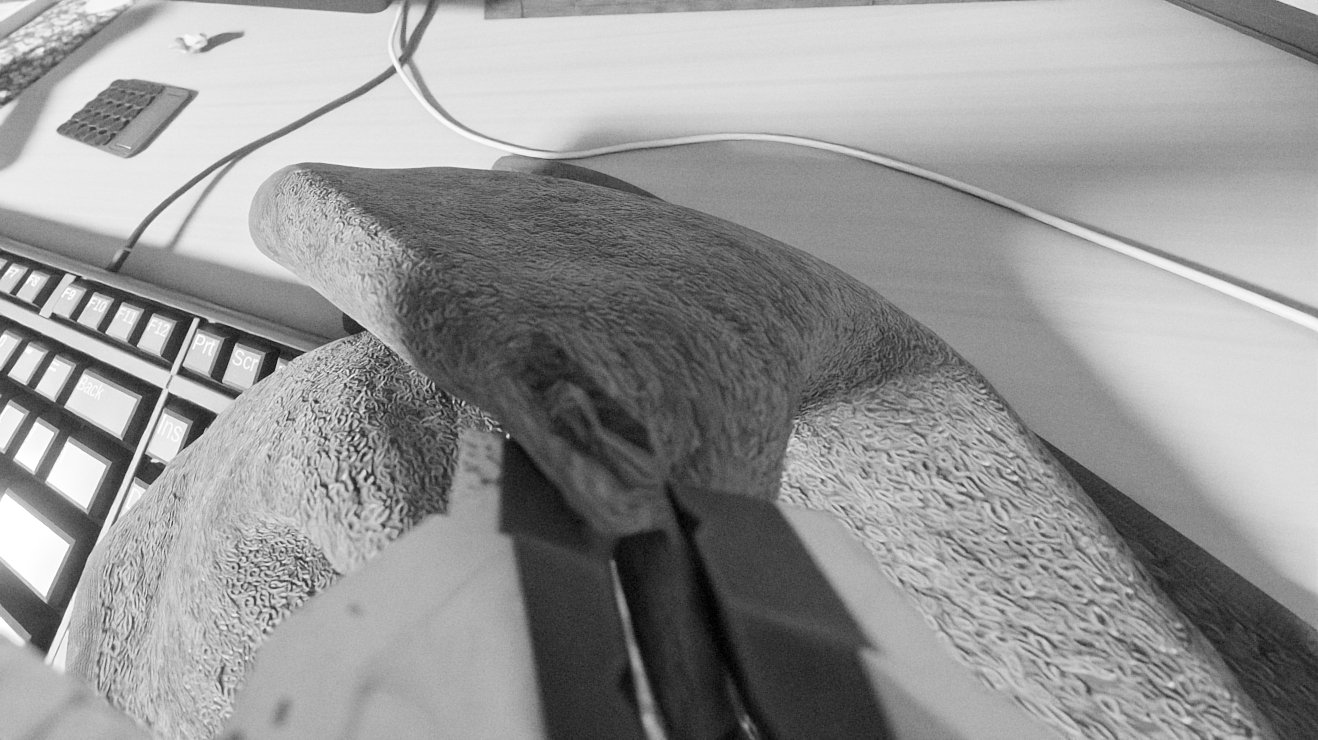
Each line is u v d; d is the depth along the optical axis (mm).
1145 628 67
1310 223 118
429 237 91
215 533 90
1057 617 69
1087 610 68
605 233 98
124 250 210
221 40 407
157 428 134
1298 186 124
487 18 309
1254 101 144
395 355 108
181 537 106
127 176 279
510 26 296
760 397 60
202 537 93
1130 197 133
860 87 187
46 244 249
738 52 222
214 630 86
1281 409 96
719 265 85
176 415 136
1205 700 62
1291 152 131
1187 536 88
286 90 309
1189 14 173
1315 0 143
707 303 72
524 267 80
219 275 200
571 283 74
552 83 241
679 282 77
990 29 192
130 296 181
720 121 193
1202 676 63
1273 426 95
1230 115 143
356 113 267
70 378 156
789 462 89
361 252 88
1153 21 175
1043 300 120
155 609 100
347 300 88
